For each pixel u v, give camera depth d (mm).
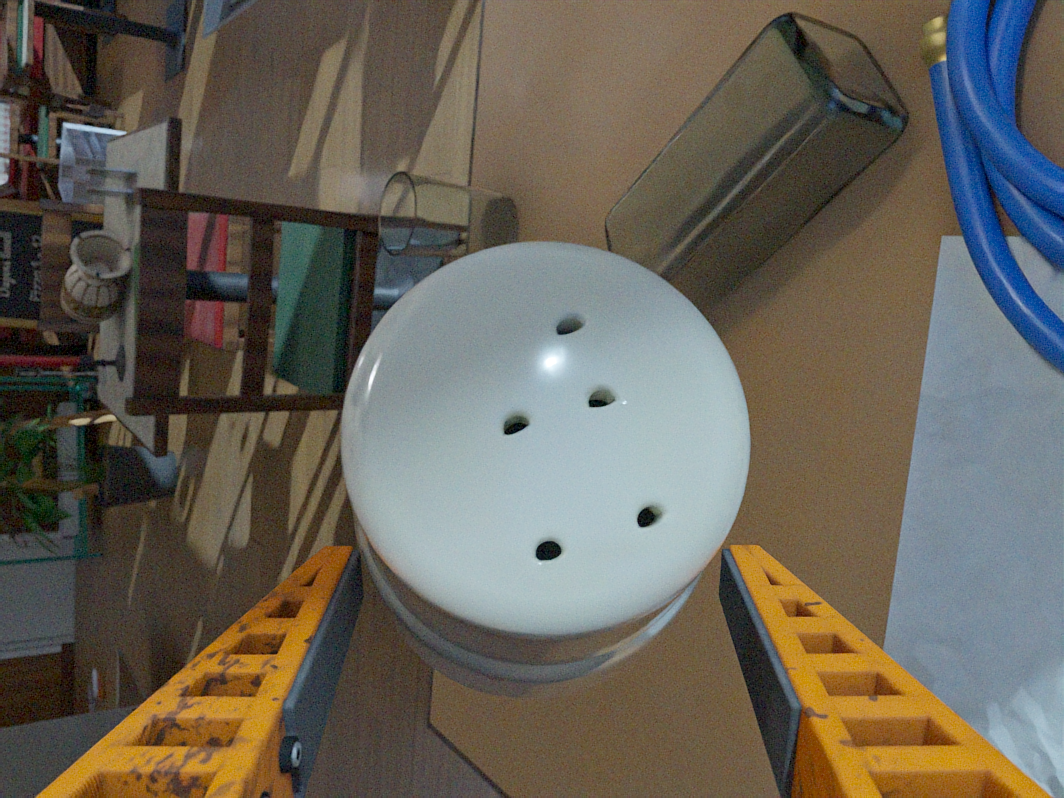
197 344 4381
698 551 91
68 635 7663
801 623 106
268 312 1635
